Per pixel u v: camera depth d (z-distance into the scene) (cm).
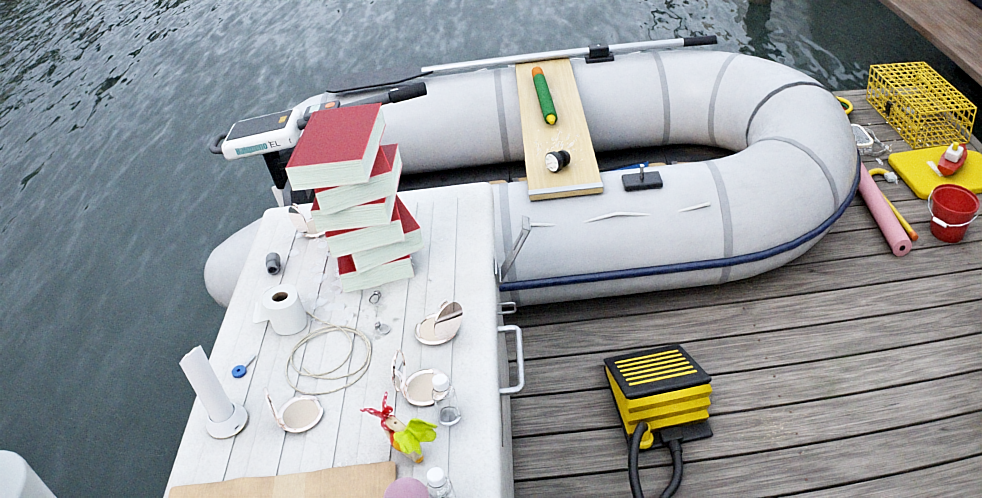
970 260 193.7
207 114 455.7
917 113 256.3
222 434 108.0
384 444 104.2
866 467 148.3
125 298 310.8
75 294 318.7
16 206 400.9
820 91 209.3
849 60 402.2
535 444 168.9
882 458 149.2
